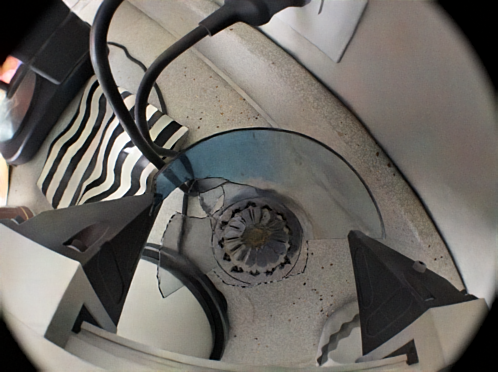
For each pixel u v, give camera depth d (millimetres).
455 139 76
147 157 113
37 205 269
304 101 148
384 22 66
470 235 97
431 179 112
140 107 90
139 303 148
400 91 91
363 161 139
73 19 168
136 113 93
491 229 75
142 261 210
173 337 147
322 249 233
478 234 89
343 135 141
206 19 76
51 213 61
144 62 265
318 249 234
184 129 233
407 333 53
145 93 85
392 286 69
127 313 131
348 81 123
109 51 263
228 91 252
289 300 233
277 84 162
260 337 232
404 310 59
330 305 228
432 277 69
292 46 140
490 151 57
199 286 222
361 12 69
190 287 214
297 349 227
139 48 268
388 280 73
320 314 228
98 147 256
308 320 229
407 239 148
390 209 146
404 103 94
